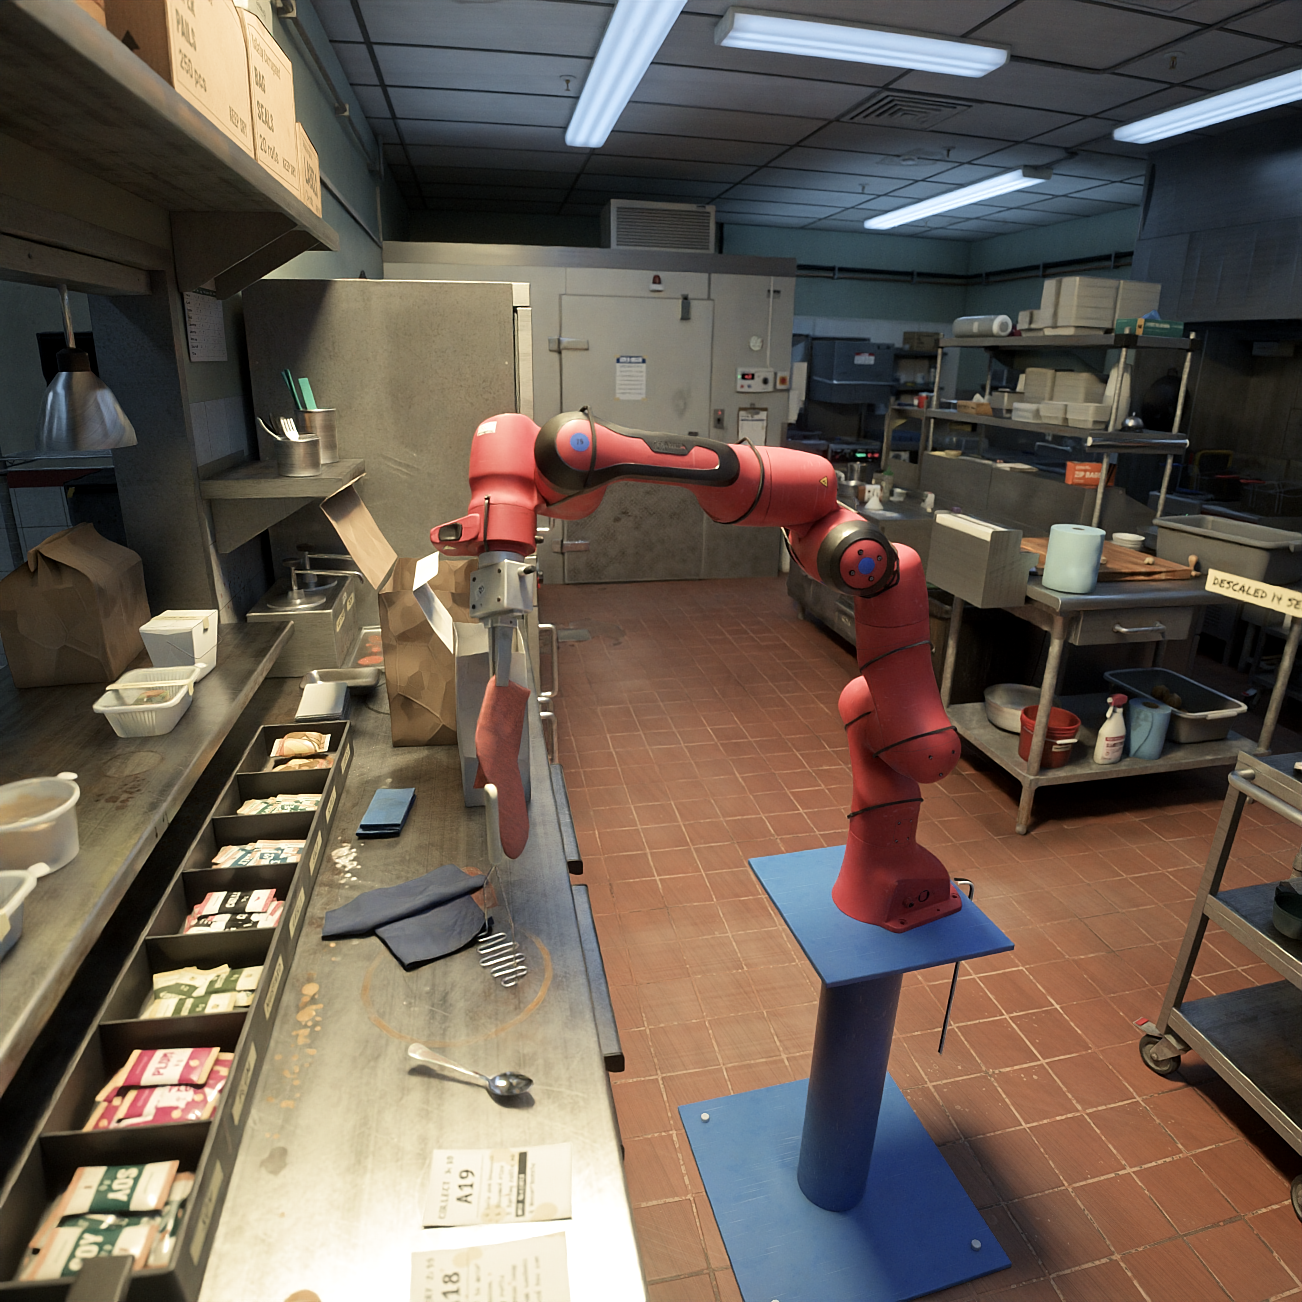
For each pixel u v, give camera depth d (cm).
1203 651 493.1
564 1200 70.0
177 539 168.6
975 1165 167.7
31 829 85.3
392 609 145.5
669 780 328.8
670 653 471.7
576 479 95.6
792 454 109.3
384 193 539.8
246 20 121.2
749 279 568.2
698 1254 149.8
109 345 154.3
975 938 130.7
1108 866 274.2
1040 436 758.4
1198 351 523.1
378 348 204.1
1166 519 309.8
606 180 611.7
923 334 843.3
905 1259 147.5
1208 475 556.0
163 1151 69.0
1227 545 281.8
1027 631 373.6
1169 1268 144.9
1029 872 271.0
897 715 120.5
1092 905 253.7
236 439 197.1
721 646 484.9
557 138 494.4
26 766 111.8
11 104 85.3
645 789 321.5
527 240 763.8
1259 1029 177.2
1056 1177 164.5
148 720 120.9
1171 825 299.3
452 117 450.5
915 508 440.8
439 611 134.6
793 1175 164.6
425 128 472.0
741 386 586.7
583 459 94.9
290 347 199.8
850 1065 144.3
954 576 287.2
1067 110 403.6
